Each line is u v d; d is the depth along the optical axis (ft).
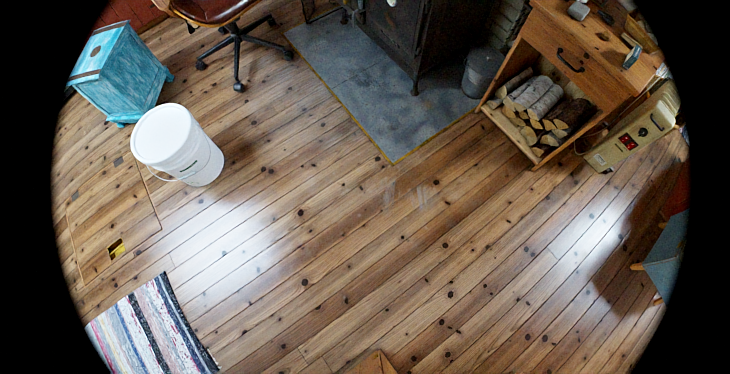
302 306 4.166
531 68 4.794
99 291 4.131
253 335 4.007
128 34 4.248
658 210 4.701
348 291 4.248
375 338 4.019
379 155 5.052
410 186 4.847
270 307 4.154
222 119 5.307
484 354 3.932
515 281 4.300
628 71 2.684
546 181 4.897
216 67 5.773
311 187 4.830
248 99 5.467
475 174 4.934
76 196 4.723
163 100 5.486
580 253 4.444
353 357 3.926
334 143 5.131
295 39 6.022
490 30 5.523
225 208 4.689
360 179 4.887
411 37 4.259
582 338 3.968
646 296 4.149
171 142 3.797
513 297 4.215
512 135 4.924
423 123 5.278
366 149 5.092
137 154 3.683
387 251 4.461
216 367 3.813
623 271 4.320
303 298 4.207
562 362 3.854
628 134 3.784
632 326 3.985
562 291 4.235
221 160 4.895
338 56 5.843
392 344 3.992
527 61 4.703
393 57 5.516
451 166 4.985
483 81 4.891
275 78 5.649
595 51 2.776
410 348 3.972
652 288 4.191
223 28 6.006
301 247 4.474
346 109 5.374
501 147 5.126
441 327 4.073
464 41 4.958
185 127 3.882
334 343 3.990
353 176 4.906
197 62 5.619
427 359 3.917
